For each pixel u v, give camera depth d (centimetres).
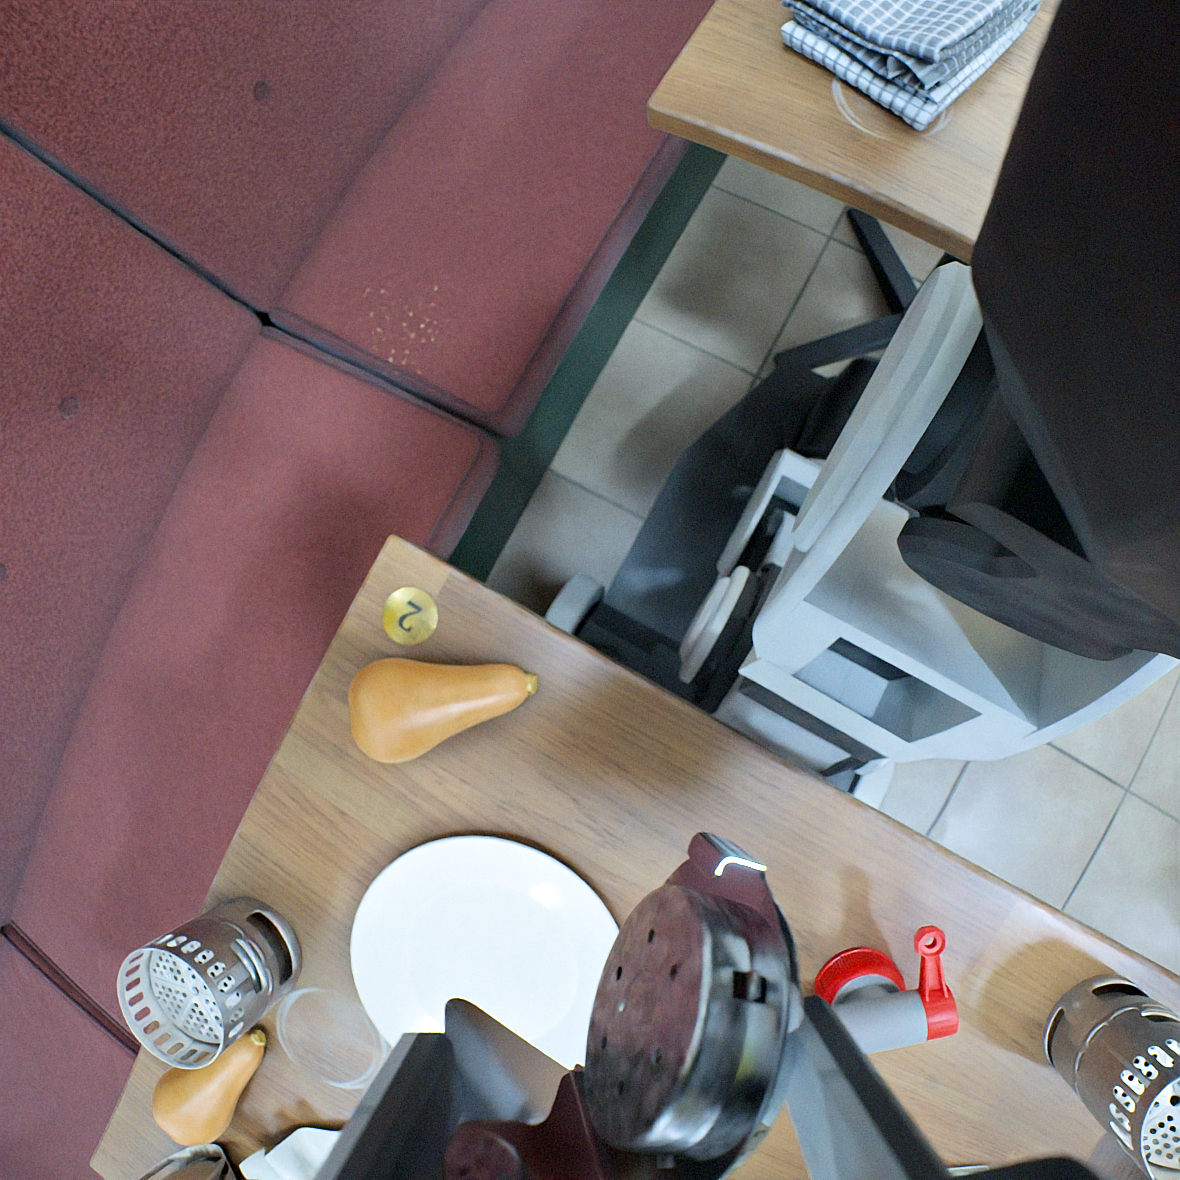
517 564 122.9
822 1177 7.9
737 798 42.9
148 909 80.4
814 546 28.1
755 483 101.1
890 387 22.7
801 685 37.7
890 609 31.5
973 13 36.3
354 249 82.0
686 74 46.7
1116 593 14.8
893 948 40.7
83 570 74.9
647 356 122.1
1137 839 103.4
